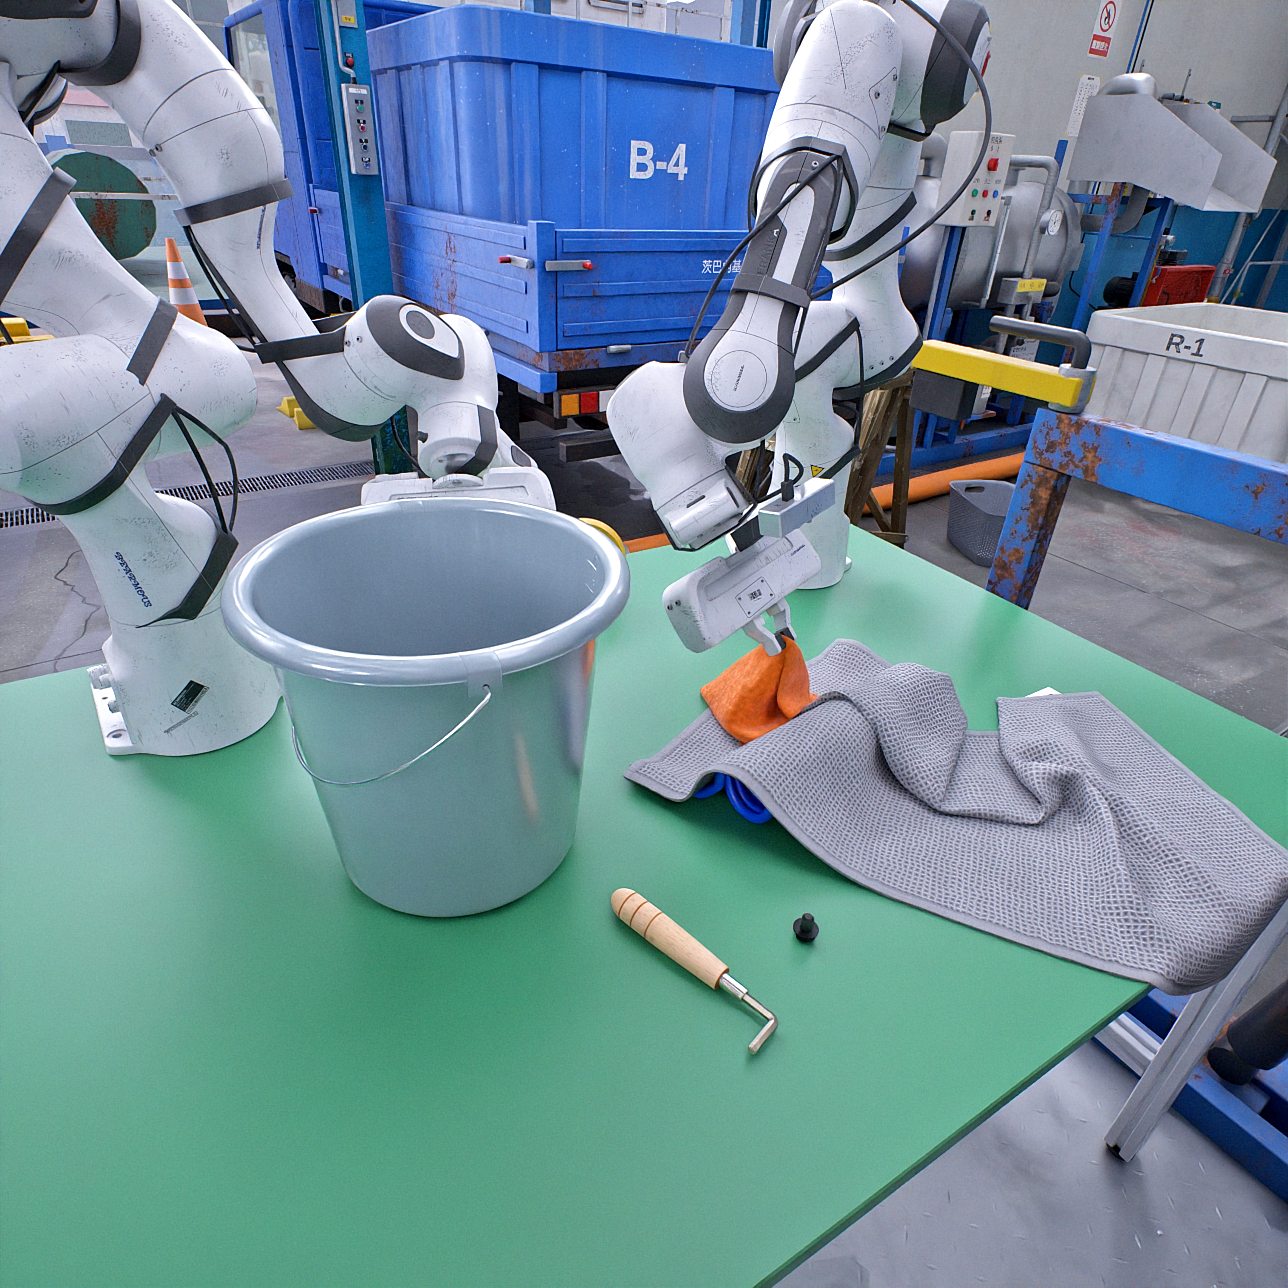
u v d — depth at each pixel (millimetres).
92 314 673
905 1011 595
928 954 640
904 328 1061
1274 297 6837
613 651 1018
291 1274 439
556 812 638
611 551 624
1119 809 774
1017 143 4568
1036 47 4327
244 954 612
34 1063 532
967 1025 588
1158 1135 1236
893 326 1042
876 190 927
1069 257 4161
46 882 662
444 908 631
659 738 867
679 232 2498
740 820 763
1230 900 691
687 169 3001
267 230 808
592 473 3803
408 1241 455
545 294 2345
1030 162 3721
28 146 639
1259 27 5316
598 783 799
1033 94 4467
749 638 1062
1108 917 675
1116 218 4408
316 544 648
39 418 603
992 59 4197
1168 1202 1155
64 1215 458
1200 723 939
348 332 807
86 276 653
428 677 475
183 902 651
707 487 802
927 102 806
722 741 863
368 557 690
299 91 3819
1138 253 5706
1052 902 689
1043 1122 1245
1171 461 1041
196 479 3497
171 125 703
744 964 624
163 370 680
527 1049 557
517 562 717
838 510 1166
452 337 844
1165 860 730
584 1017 579
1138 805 803
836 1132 518
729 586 818
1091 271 4183
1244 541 3432
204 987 586
